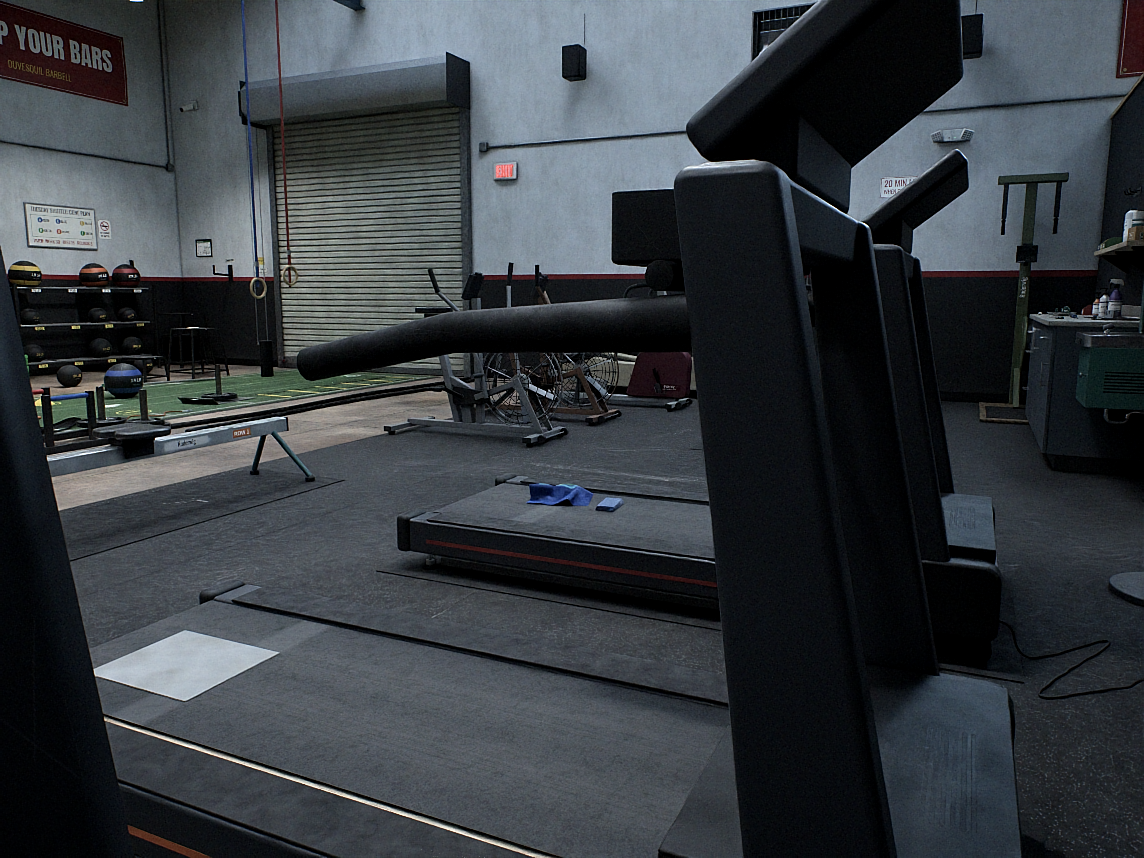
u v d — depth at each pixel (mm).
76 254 11130
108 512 4064
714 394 905
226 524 3876
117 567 3267
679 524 3144
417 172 10580
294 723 1685
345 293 11329
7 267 10348
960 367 8306
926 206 2608
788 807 934
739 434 899
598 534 2962
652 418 7197
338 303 11390
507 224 10204
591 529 3075
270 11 11267
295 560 3357
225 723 1685
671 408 7562
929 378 3082
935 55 1181
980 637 2371
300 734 1643
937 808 1197
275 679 1877
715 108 991
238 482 4712
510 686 1846
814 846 927
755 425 890
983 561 2392
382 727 1670
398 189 10734
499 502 3469
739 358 888
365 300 11210
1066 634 2644
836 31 925
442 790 1459
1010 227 7960
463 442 6019
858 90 1109
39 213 10642
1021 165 7853
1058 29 7587
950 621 2399
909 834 1140
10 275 10149
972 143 7997
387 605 2876
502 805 1417
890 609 1641
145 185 11982
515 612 2816
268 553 3447
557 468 5133
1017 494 4492
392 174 10742
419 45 10379
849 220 1469
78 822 157
